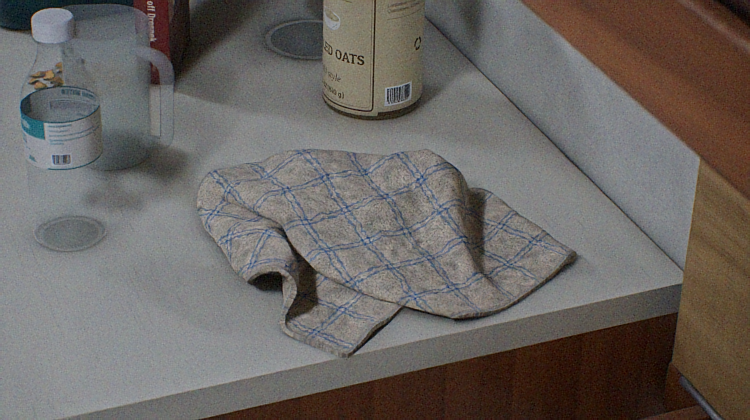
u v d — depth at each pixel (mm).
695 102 649
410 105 1662
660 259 1448
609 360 1430
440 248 1416
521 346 1384
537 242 1448
